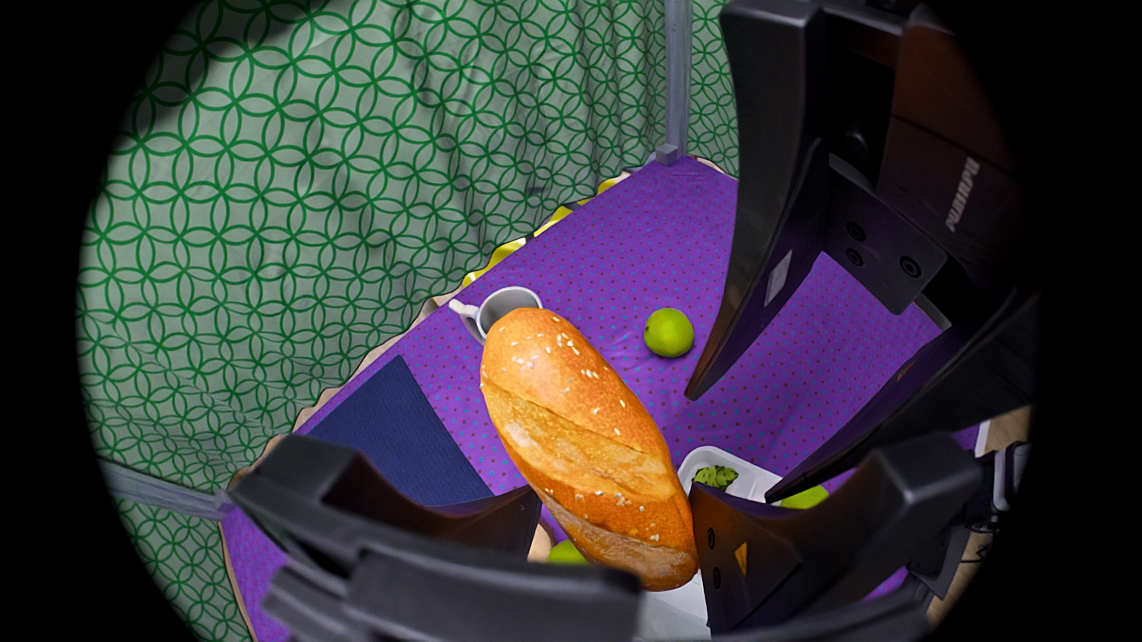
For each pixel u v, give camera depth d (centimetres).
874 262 8.0
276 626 29.1
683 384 46.6
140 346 22.4
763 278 8.1
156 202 18.5
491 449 45.4
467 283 115.2
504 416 12.0
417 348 56.3
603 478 11.1
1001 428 68.3
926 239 5.1
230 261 29.6
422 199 47.2
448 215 52.0
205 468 38.9
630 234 63.2
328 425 49.8
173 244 22.5
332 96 28.8
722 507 8.8
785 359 45.5
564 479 11.0
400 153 40.2
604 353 51.1
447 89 39.0
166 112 15.3
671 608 27.2
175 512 30.6
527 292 40.3
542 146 56.7
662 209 65.9
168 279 23.9
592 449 11.0
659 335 44.8
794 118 5.0
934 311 6.8
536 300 39.4
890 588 22.9
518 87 45.5
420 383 52.5
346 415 50.5
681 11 44.6
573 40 43.2
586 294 57.2
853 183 6.6
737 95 6.0
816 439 38.1
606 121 61.1
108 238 15.2
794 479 7.7
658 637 21.8
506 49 39.4
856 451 5.9
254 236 31.4
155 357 24.7
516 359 11.5
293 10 18.8
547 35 41.3
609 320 53.9
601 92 55.4
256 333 38.3
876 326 44.8
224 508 39.4
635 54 52.2
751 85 5.4
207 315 30.5
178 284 25.5
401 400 50.9
